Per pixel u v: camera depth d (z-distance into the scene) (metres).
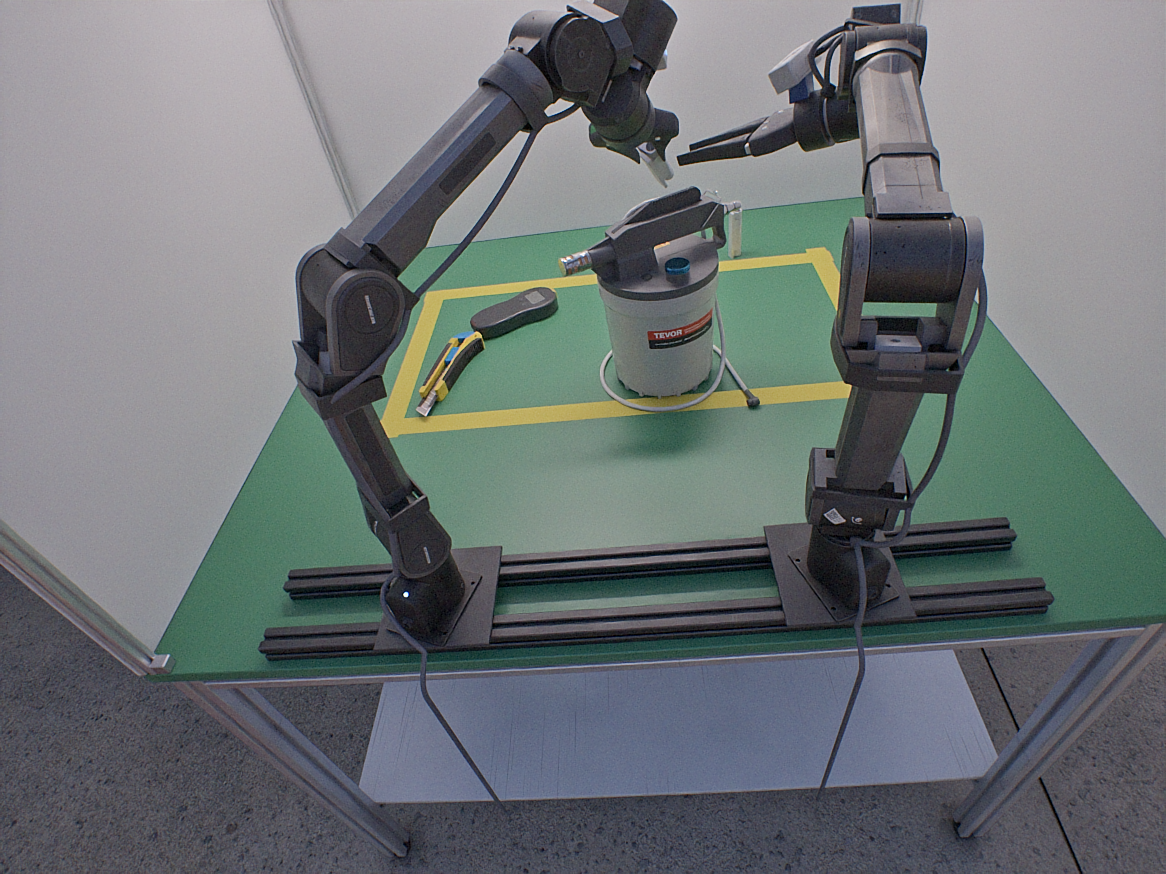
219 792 1.536
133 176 0.851
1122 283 0.780
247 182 1.115
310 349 0.568
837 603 0.700
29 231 0.692
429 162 0.514
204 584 0.889
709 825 1.357
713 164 1.451
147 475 0.834
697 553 0.786
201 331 0.965
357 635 0.768
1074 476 0.831
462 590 0.769
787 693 1.314
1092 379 0.852
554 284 1.376
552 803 1.429
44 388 0.696
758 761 1.225
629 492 0.914
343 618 0.818
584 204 1.518
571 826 1.390
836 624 0.714
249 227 1.111
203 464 0.943
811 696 1.302
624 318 0.964
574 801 1.427
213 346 0.990
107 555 0.759
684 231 0.945
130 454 0.809
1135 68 0.721
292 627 0.782
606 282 0.943
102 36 0.812
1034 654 1.528
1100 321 0.826
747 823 1.350
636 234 0.914
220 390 0.997
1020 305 1.004
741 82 1.335
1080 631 0.727
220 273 1.021
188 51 0.982
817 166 1.451
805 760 1.215
